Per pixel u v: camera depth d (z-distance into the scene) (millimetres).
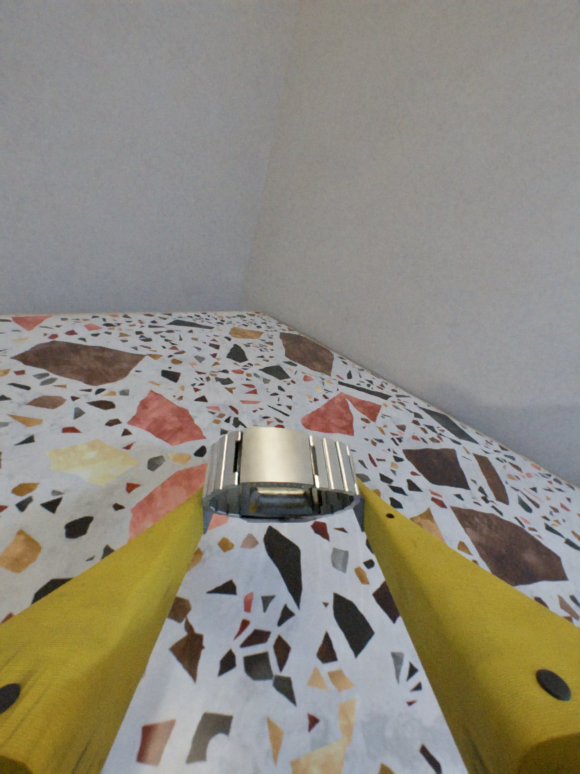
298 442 112
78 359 309
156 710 114
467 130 389
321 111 517
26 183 373
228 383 353
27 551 148
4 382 249
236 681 128
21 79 328
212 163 534
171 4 386
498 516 276
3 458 188
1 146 342
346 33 463
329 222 551
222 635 141
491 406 437
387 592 182
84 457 206
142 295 562
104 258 483
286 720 121
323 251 572
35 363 283
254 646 140
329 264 569
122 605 62
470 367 445
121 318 431
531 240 370
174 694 119
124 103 404
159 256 549
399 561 83
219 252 641
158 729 110
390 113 446
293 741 117
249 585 164
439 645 60
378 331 531
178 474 217
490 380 431
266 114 562
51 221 410
